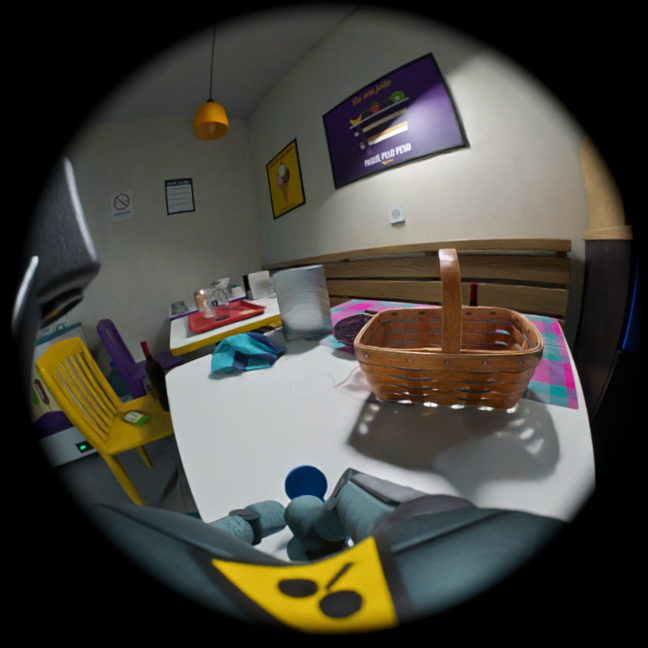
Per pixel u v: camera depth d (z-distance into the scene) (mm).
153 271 1494
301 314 445
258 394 279
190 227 1652
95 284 1149
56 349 418
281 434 202
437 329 275
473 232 760
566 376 168
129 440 522
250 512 81
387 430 188
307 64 962
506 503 84
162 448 974
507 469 109
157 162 1299
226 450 182
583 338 424
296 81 1103
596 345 313
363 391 256
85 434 389
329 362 345
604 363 250
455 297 149
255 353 359
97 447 414
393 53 589
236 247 1980
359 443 179
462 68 442
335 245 1406
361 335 230
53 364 370
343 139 1056
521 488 88
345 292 1351
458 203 763
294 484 114
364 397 245
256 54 848
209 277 1847
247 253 2066
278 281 423
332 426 206
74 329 918
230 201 1855
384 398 228
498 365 141
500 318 227
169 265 1583
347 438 187
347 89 881
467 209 744
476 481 111
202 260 1779
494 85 402
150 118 1095
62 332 744
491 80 396
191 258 1708
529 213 555
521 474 99
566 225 455
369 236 1181
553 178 428
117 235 1222
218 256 1875
